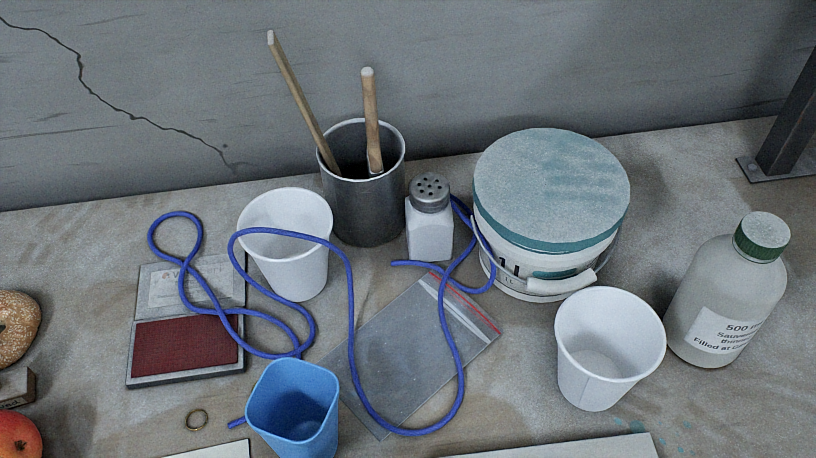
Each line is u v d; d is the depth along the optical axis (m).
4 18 0.627
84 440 0.614
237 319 0.674
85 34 0.652
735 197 0.773
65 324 0.690
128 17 0.645
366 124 0.649
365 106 0.631
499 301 0.695
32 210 0.785
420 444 0.605
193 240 0.752
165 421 0.624
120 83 0.701
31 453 0.562
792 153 0.760
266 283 0.715
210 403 0.634
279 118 0.768
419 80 0.756
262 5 0.656
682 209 0.764
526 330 0.674
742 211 0.760
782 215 0.756
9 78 0.677
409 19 0.693
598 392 0.572
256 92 0.735
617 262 0.722
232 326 0.668
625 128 0.865
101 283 0.720
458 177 0.801
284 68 0.583
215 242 0.750
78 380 0.651
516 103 0.804
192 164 0.802
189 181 0.823
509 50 0.742
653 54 0.777
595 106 0.827
